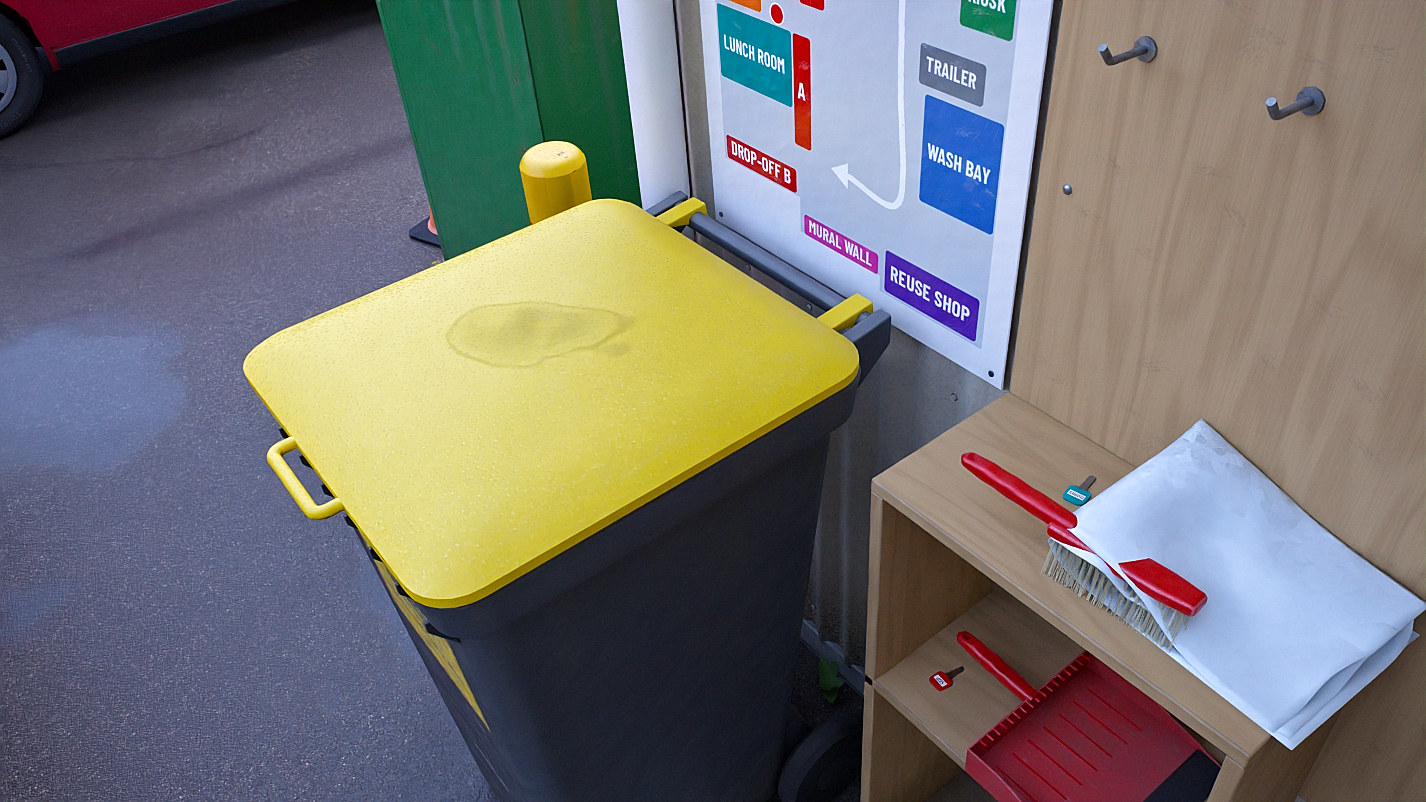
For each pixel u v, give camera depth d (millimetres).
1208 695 1022
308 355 1381
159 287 3513
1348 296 964
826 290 1493
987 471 1165
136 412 3018
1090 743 1399
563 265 1498
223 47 5113
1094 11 1041
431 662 1683
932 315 1453
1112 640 1077
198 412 2999
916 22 1245
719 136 1670
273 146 4259
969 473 1269
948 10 1200
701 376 1290
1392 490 1013
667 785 1664
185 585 2508
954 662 1512
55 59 4438
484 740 1618
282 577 2507
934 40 1235
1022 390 1358
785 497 1438
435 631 1203
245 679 2292
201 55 5053
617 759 1524
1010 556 1168
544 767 1424
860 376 1454
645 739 1544
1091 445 1291
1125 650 1067
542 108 2277
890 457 1708
